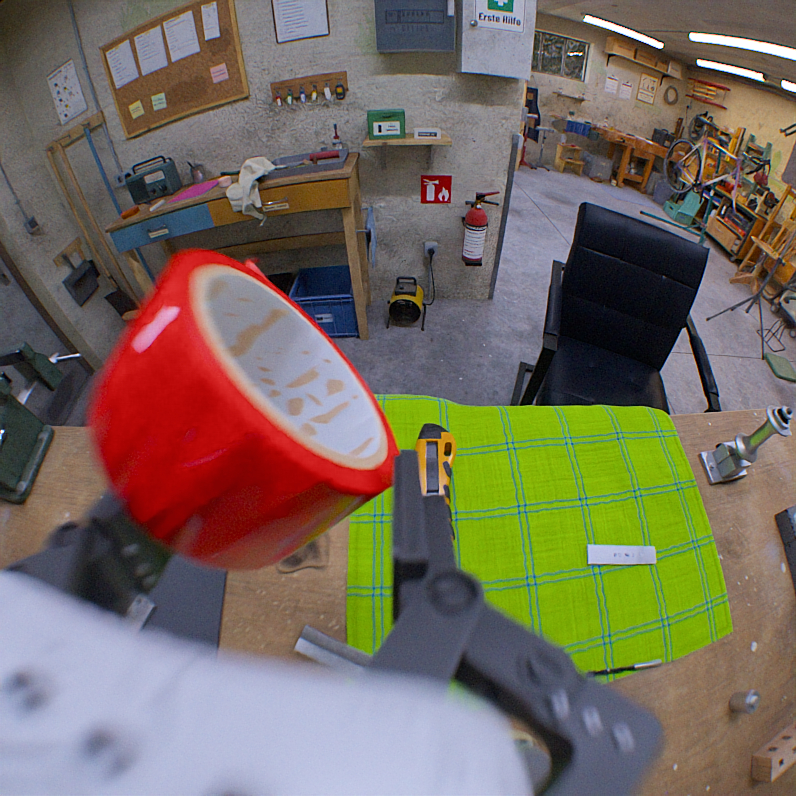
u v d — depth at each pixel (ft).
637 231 2.777
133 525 0.226
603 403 3.017
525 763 0.467
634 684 0.673
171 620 0.831
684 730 0.517
